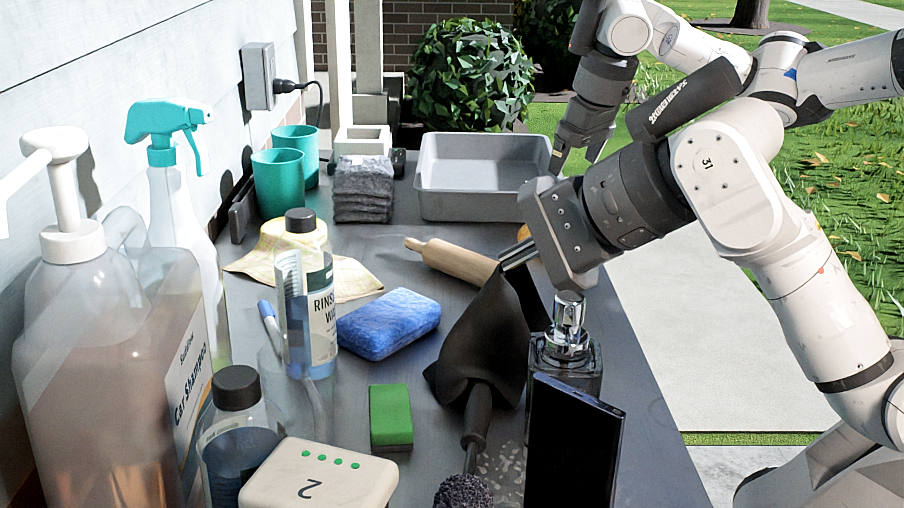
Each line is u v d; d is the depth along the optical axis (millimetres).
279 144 1381
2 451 624
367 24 4185
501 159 1579
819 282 617
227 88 1288
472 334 828
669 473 728
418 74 4299
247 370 534
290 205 1272
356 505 471
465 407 820
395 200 1382
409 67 5855
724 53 1168
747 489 1106
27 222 661
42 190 689
